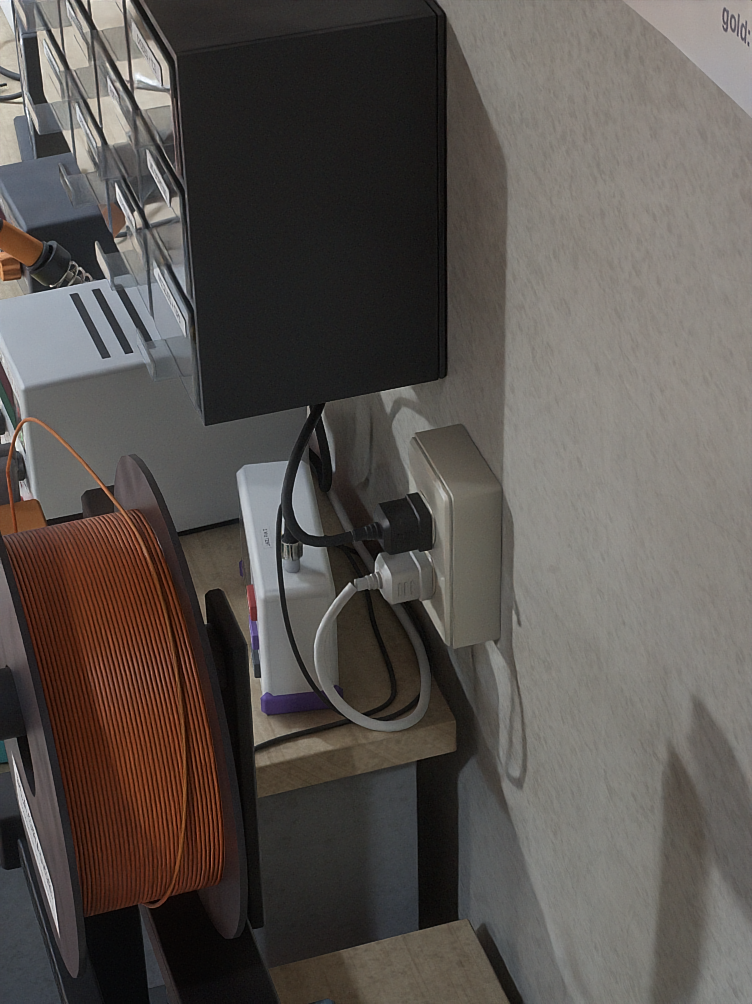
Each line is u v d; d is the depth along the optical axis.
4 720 0.950
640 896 1.340
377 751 1.574
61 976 1.295
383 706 1.590
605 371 1.224
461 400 1.479
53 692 0.901
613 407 1.223
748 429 1.063
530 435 1.362
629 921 1.368
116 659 0.909
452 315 1.461
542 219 1.269
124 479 0.997
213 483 1.721
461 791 1.670
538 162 1.257
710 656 1.163
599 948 1.434
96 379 1.638
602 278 1.201
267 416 1.704
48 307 1.703
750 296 1.033
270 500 1.612
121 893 0.941
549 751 1.451
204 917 1.032
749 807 1.154
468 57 1.333
